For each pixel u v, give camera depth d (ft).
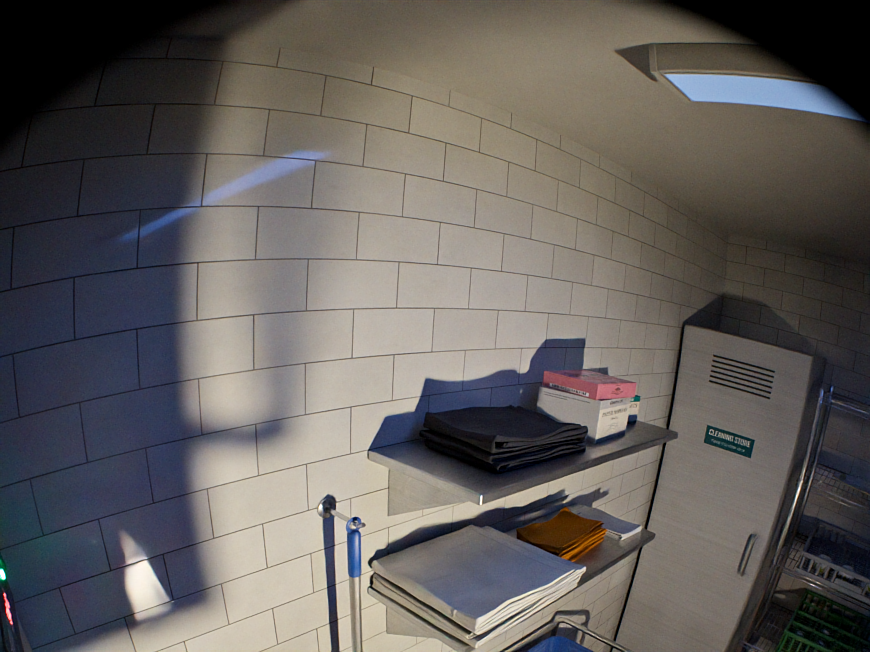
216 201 2.164
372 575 4.053
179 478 2.710
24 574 2.196
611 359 5.300
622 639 8.397
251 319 2.632
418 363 3.580
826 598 7.128
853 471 6.403
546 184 3.663
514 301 3.976
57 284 1.804
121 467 2.439
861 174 2.239
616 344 5.267
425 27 1.685
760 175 3.263
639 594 7.944
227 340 2.589
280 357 2.858
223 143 2.001
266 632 3.546
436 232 3.198
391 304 3.223
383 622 4.365
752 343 5.587
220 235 2.279
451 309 3.578
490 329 3.921
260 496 3.133
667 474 7.063
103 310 2.038
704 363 6.158
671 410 6.896
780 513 6.394
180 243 2.154
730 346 5.817
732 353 5.831
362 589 4.051
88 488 2.340
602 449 3.946
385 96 2.421
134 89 1.489
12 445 1.952
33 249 1.627
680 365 6.413
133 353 2.250
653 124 2.796
